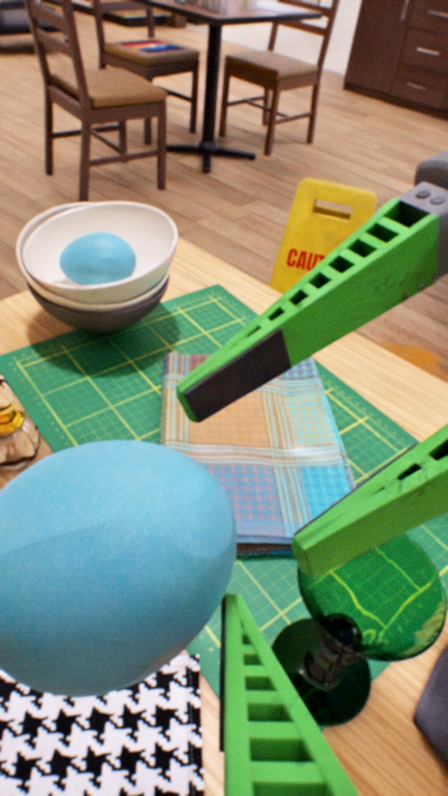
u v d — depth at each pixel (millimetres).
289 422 503
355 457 496
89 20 5816
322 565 118
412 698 349
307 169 3126
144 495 104
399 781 315
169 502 104
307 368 560
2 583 107
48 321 607
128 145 3133
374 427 528
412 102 4292
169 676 344
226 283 704
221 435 483
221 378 154
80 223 590
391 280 169
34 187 2592
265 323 158
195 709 331
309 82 3140
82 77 2151
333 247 1418
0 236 2216
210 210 2592
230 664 93
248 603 383
